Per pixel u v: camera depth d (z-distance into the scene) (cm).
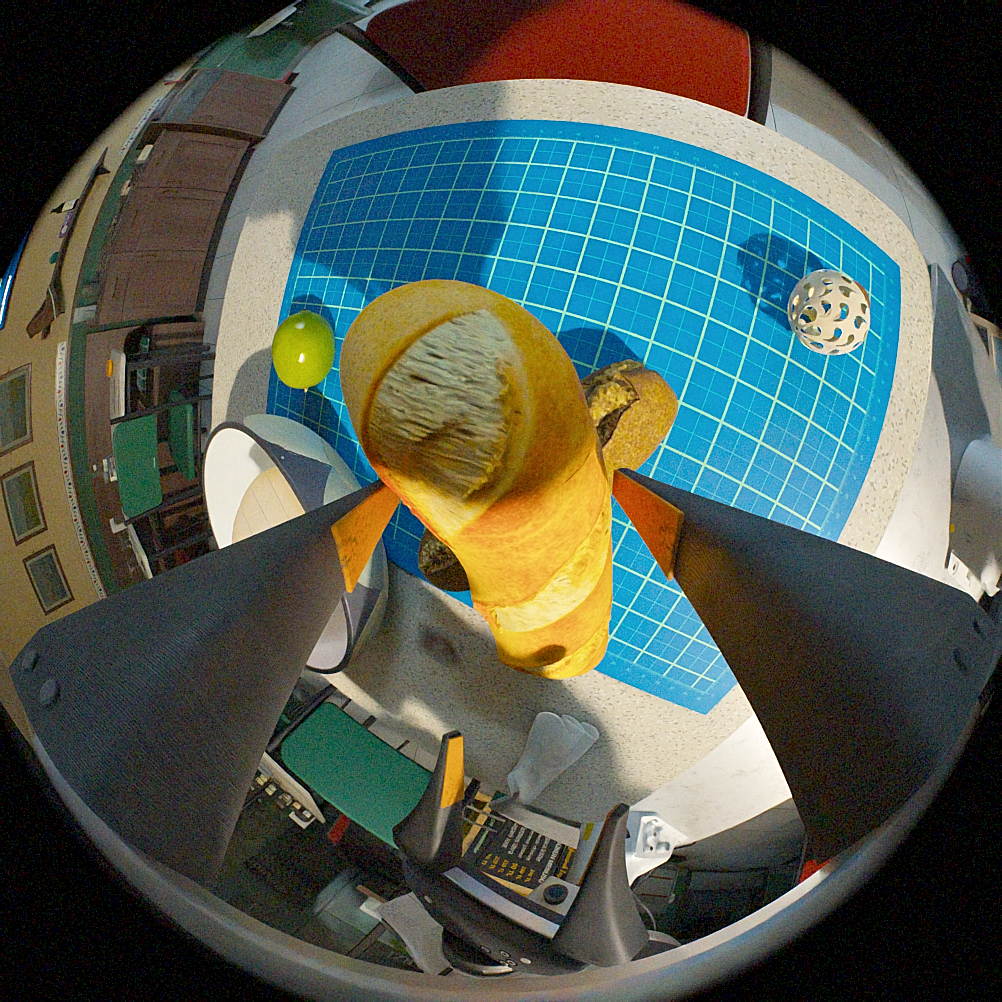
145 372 137.2
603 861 6.7
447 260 19.7
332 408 27.2
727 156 10.1
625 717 24.0
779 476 15.3
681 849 121.9
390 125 17.4
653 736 23.4
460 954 6.5
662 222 13.9
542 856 130.1
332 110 84.6
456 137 16.1
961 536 9.7
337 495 21.2
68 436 108.3
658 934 8.7
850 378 11.5
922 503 14.7
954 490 11.1
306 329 21.2
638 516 7.8
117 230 61.5
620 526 20.2
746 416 15.4
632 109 11.0
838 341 9.3
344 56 63.5
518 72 16.7
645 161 12.6
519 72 16.7
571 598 9.8
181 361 114.9
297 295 25.9
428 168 17.8
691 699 20.9
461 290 6.3
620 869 6.7
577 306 17.6
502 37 10.4
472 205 17.8
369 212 20.7
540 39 10.0
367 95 76.3
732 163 10.1
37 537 87.2
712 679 19.8
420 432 6.3
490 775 34.0
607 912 5.4
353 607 21.3
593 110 12.1
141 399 157.3
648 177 13.0
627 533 20.1
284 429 21.4
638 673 22.2
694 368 16.0
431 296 6.0
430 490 7.4
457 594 26.8
